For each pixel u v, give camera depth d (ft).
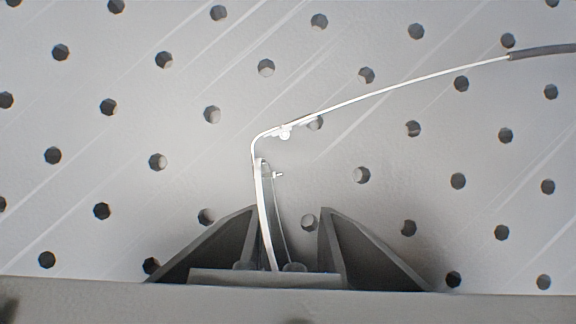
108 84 0.422
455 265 0.443
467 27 0.451
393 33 0.444
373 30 0.443
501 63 0.453
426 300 0.165
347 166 0.437
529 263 0.449
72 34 0.420
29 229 0.413
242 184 0.429
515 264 0.448
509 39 0.464
